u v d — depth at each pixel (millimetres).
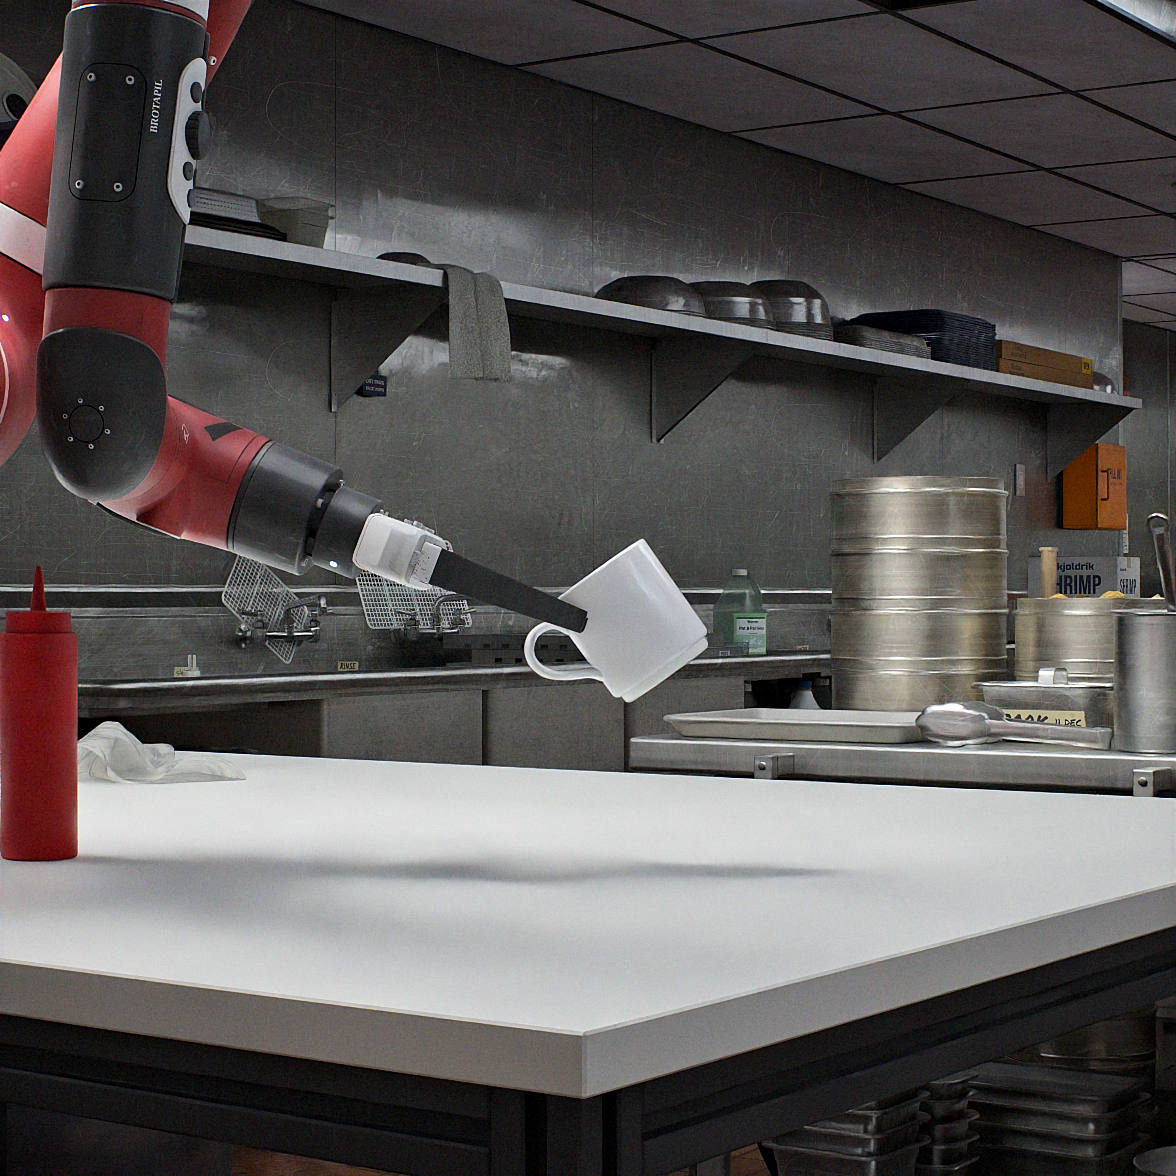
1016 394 9892
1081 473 10357
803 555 8543
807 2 6297
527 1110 1080
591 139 7439
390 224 6621
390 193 6621
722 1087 1154
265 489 1658
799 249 8525
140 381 1550
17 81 5396
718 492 8061
